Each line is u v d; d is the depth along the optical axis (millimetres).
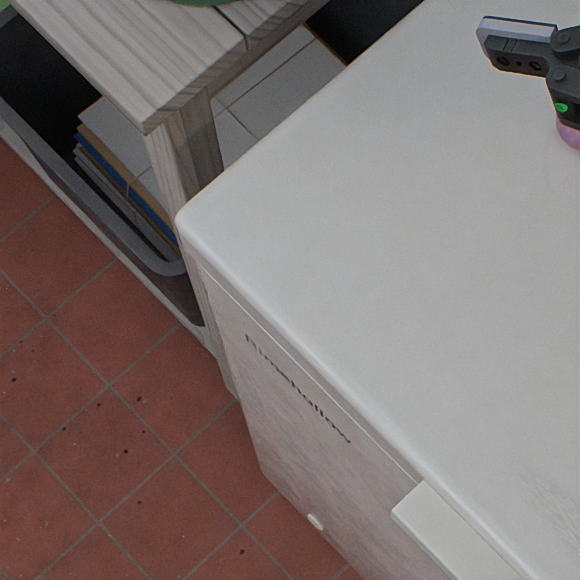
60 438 1723
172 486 1704
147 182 1554
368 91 909
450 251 875
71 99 1618
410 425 841
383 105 906
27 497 1701
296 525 1688
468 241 877
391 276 870
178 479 1706
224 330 1071
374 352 855
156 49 885
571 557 817
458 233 878
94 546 1682
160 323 1767
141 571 1673
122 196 1627
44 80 1550
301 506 1589
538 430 840
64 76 1574
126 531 1688
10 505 1698
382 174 891
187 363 1751
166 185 1084
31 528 1689
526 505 826
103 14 893
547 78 464
